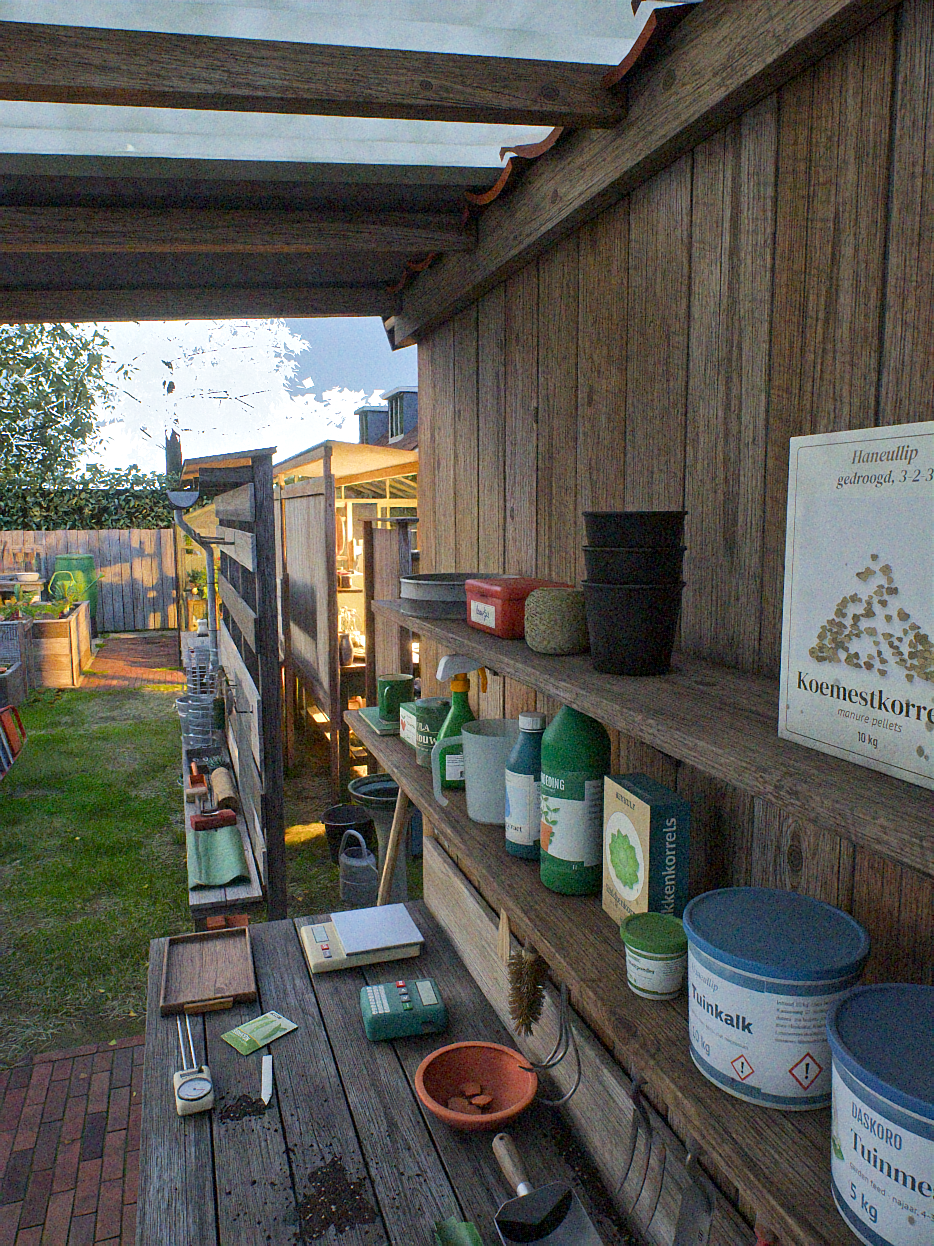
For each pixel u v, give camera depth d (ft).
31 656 29.510
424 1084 4.525
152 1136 4.357
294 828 16.516
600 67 3.283
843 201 2.499
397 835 6.995
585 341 4.073
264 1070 4.851
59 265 5.477
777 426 2.813
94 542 43.237
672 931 2.719
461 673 4.708
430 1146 4.275
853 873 2.600
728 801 3.159
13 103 3.353
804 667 2.016
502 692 5.321
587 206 3.767
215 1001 5.453
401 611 4.731
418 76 3.081
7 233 4.244
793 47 2.483
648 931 2.720
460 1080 4.687
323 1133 4.370
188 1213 3.876
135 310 6.032
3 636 29.665
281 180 4.251
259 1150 4.256
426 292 5.985
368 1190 4.000
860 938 2.264
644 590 2.838
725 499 3.095
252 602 12.864
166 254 5.432
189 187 4.305
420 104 3.097
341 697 17.700
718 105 2.836
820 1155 2.029
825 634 1.946
